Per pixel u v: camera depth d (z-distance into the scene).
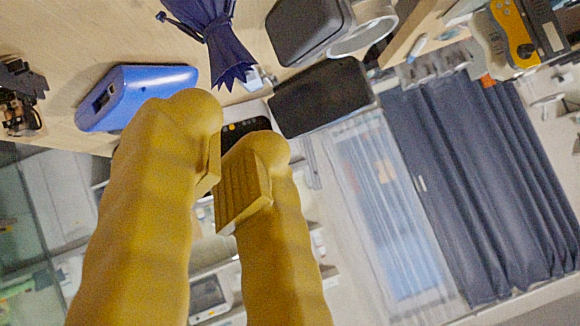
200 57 0.443
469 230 2.723
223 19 0.249
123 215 0.096
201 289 2.743
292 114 0.675
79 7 0.277
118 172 0.117
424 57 1.515
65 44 0.315
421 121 2.815
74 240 2.208
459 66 1.541
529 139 2.788
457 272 2.701
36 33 0.287
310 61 0.406
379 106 2.899
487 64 0.494
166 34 0.362
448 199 2.765
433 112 2.827
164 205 0.107
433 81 2.824
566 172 2.851
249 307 0.134
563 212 2.660
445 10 0.501
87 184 2.300
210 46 0.257
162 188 0.110
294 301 0.122
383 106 2.844
